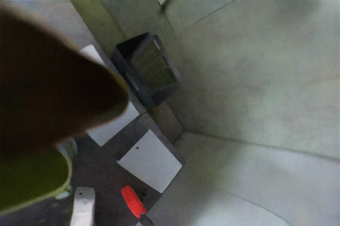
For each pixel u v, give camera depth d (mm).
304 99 406
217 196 715
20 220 145
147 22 747
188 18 558
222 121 980
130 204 206
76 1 693
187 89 1005
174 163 354
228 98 776
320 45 294
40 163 139
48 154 159
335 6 259
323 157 499
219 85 755
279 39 346
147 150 291
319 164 487
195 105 1085
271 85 507
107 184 241
